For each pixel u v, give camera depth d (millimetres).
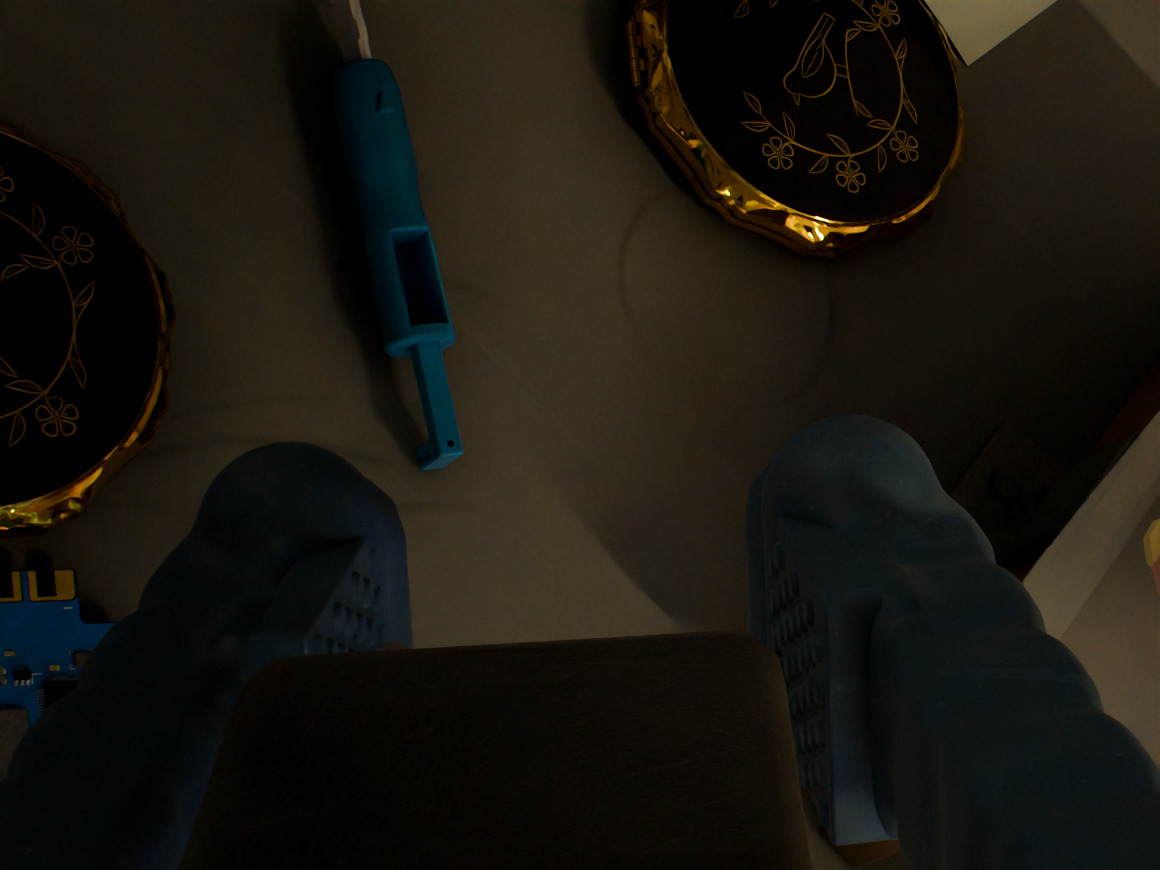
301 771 154
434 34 593
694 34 612
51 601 503
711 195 607
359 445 552
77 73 545
